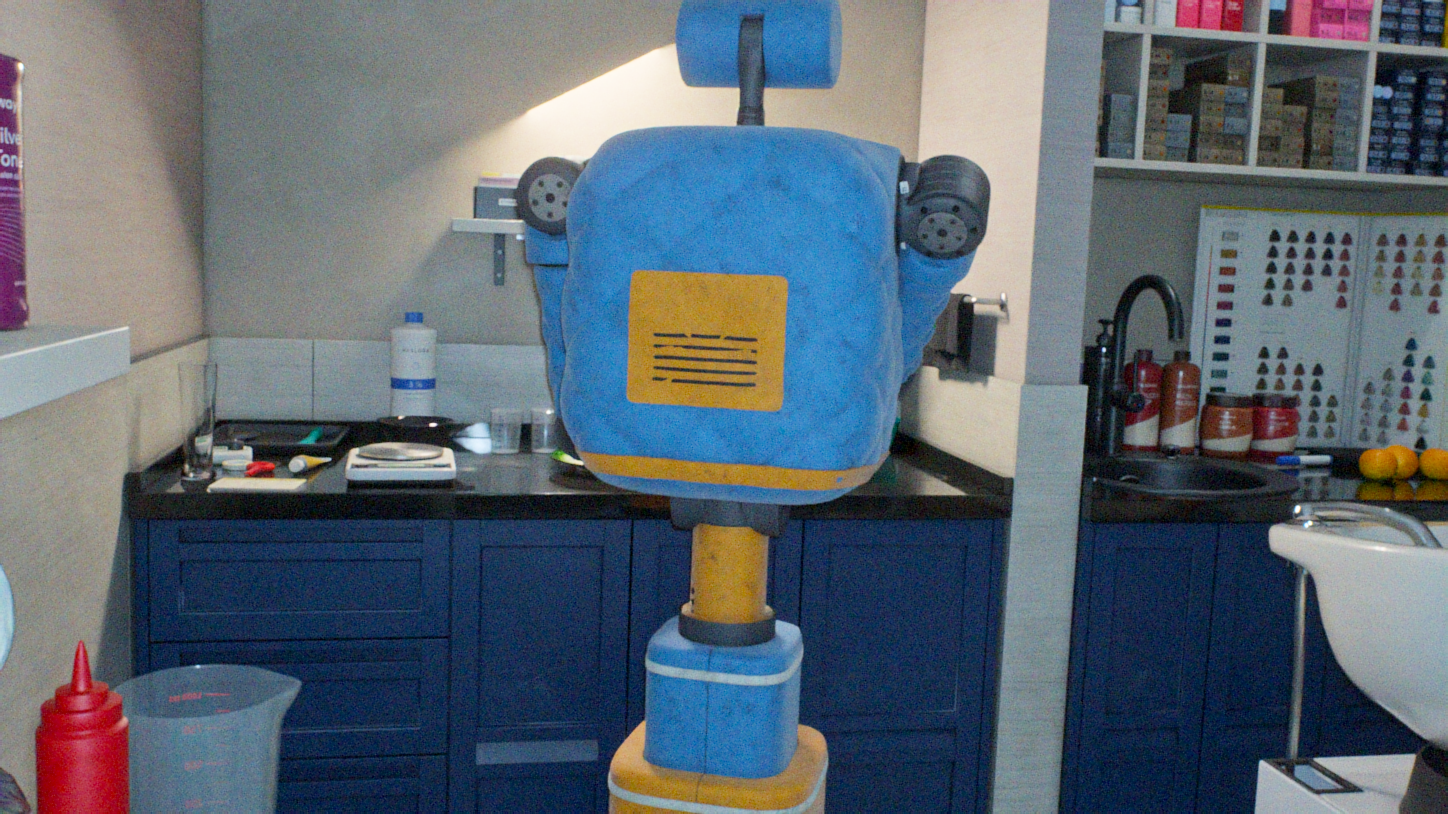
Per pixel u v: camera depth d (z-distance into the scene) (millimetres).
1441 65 2699
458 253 2533
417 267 2522
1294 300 2831
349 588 1985
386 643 1999
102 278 1790
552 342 1739
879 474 2300
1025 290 2144
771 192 1460
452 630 2015
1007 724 2201
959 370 2328
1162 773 2254
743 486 1522
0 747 1404
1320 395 2868
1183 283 2818
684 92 2578
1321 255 2828
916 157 2683
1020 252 2166
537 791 2078
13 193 890
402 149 2491
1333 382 2869
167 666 1941
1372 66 2564
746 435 1487
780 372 1471
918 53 2658
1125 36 2507
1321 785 1833
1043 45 2091
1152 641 2220
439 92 2491
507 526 2012
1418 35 2587
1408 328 2762
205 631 1946
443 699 2025
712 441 1502
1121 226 2775
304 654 1993
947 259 1607
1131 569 2196
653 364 1506
